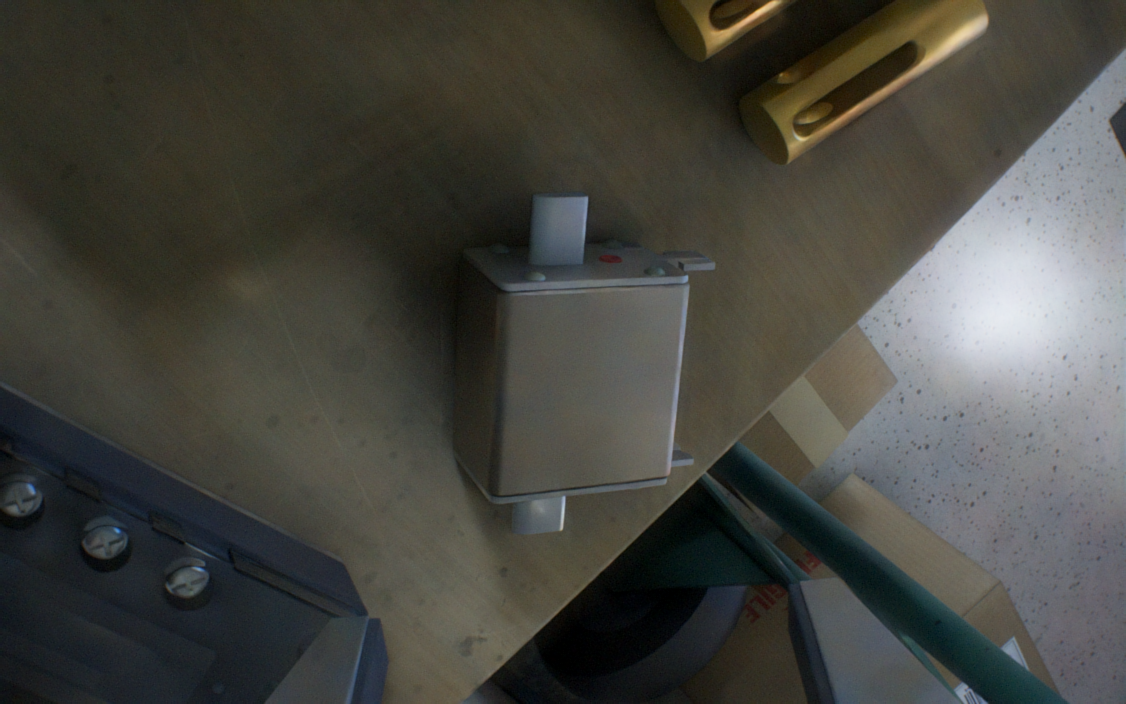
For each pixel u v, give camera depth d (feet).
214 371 0.922
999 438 5.641
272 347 0.934
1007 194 5.208
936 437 5.481
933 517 5.633
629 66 0.972
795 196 1.068
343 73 0.889
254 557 0.894
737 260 1.065
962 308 5.305
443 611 1.065
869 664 0.592
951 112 1.103
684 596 4.259
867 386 4.272
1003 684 1.923
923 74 1.079
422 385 0.991
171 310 0.895
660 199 1.019
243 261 0.905
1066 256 5.456
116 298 0.876
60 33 0.804
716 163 1.028
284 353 0.939
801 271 1.094
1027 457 5.757
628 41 0.965
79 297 0.865
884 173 1.096
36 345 0.863
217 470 0.947
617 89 0.974
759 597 5.108
